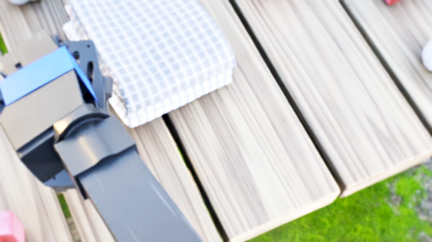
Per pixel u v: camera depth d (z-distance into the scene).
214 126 0.728
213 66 0.696
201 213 0.679
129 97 0.664
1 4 0.791
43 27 0.779
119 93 0.681
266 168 0.708
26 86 0.441
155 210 0.358
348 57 0.782
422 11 0.821
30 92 0.438
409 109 0.753
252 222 0.678
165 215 0.354
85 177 0.383
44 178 0.428
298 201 0.692
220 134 0.724
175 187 0.691
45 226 0.663
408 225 1.475
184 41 0.698
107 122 0.410
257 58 0.774
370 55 0.785
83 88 0.467
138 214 0.357
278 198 0.692
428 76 0.776
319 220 1.469
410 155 0.725
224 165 0.707
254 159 0.712
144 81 0.671
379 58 0.797
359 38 0.796
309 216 1.472
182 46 0.695
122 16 0.717
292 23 0.802
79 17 0.699
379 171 0.714
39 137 0.411
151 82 0.673
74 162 0.389
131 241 0.345
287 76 0.765
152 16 0.714
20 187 0.681
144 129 0.722
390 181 1.524
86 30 0.693
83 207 0.675
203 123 0.729
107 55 0.677
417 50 0.793
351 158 0.719
